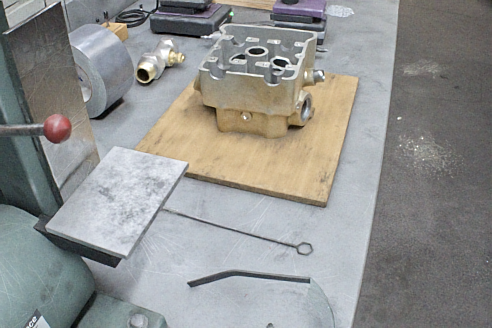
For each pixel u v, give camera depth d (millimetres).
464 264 1461
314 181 560
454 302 1340
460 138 2051
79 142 357
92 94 673
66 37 316
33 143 313
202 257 484
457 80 2503
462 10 3460
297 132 644
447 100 2327
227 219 529
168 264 477
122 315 393
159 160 375
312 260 476
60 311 317
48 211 341
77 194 343
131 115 715
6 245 307
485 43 2933
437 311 1320
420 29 3109
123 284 456
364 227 510
